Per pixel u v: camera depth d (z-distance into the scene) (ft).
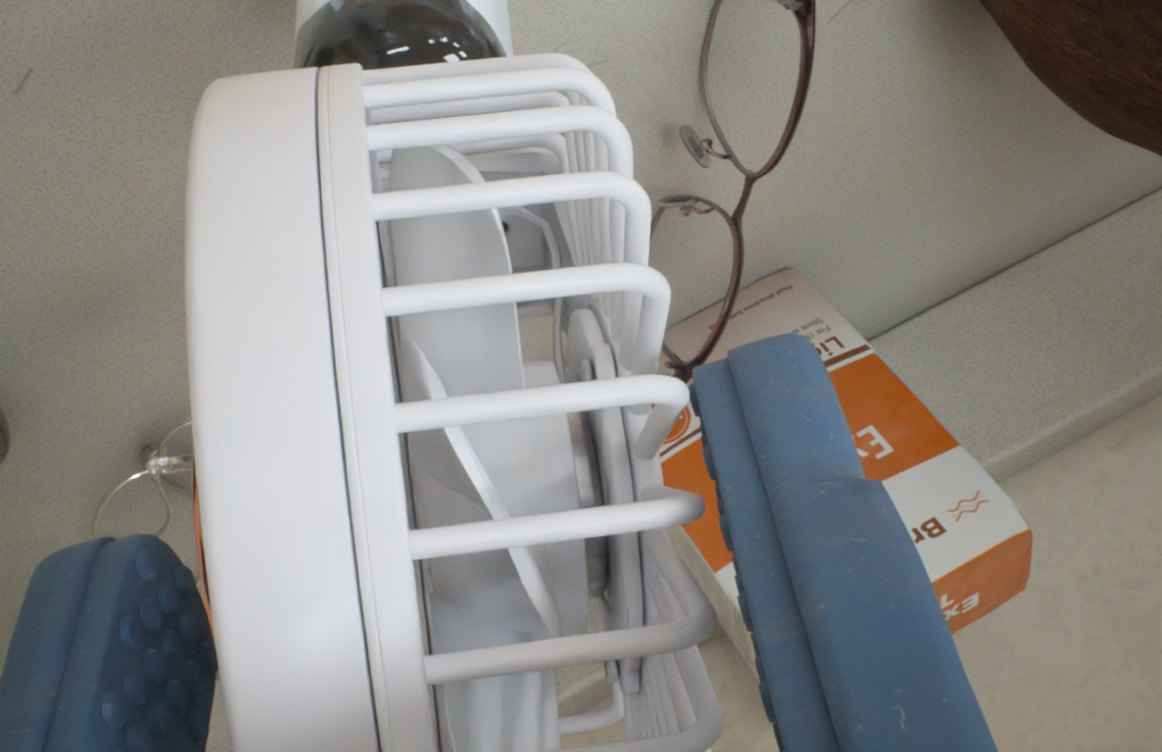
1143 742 1.588
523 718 0.484
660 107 1.478
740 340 1.677
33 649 0.398
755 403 0.385
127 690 0.397
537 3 1.325
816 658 0.313
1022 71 1.703
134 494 1.495
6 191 1.204
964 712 0.293
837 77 1.567
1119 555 1.732
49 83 1.159
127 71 1.183
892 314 1.906
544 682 0.503
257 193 0.402
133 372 1.390
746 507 0.359
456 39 0.597
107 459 1.447
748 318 1.695
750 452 0.374
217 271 0.386
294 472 0.368
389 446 0.371
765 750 1.652
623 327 0.460
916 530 1.484
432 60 0.591
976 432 1.795
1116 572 1.719
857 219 1.743
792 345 0.403
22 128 1.174
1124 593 1.701
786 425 0.375
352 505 0.368
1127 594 1.700
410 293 0.388
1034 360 1.849
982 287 1.937
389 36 0.589
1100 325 1.866
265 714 0.368
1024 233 1.923
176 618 0.442
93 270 1.294
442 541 0.372
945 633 0.310
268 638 0.366
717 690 1.708
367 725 0.372
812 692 0.310
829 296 1.818
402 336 0.521
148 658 0.413
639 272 0.395
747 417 0.382
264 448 0.369
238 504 0.366
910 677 0.302
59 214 1.241
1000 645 1.685
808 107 1.577
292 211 0.398
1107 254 1.938
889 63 1.590
